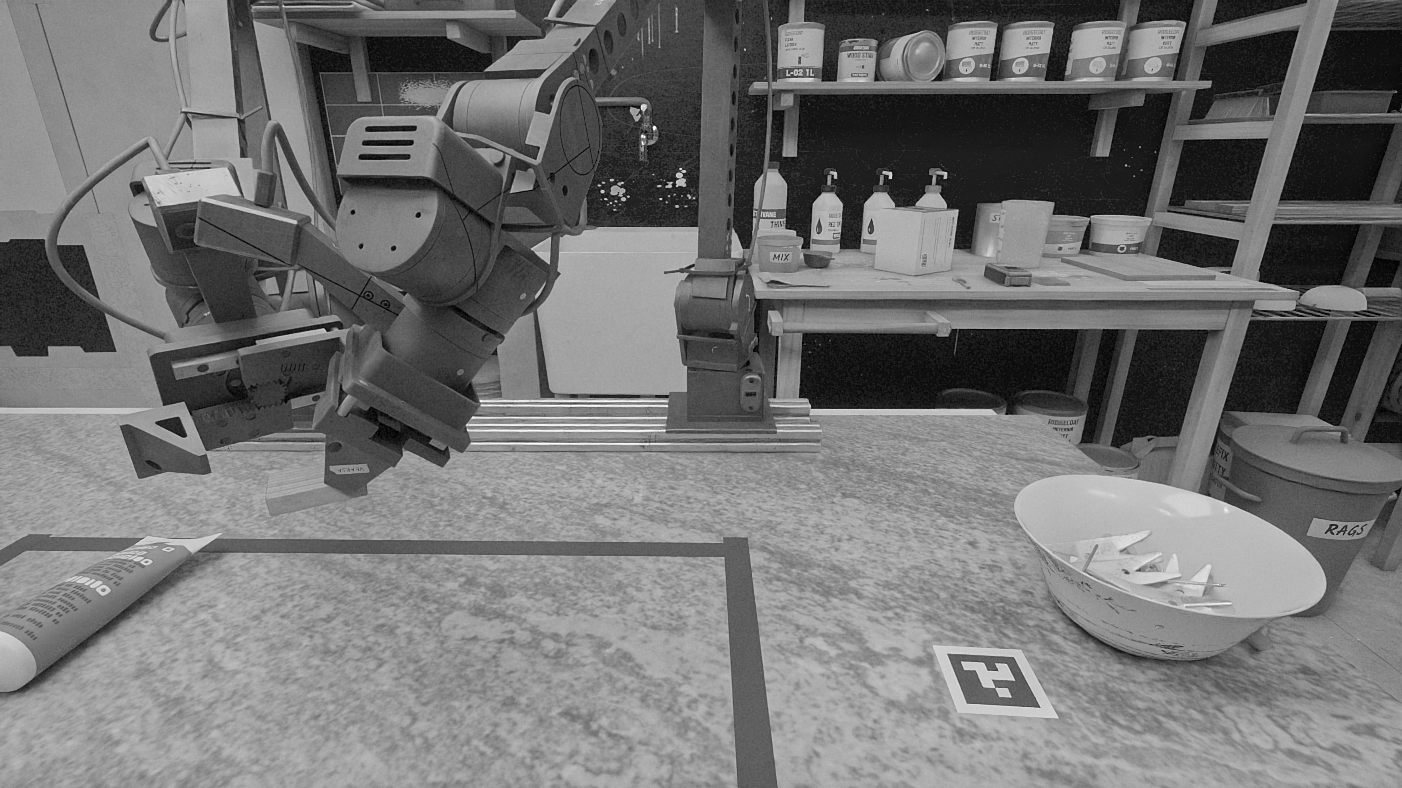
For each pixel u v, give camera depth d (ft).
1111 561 1.844
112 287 6.493
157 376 1.304
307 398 1.530
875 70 5.865
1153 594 1.734
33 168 6.116
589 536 2.201
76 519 2.305
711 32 2.358
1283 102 4.716
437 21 5.061
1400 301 5.818
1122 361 6.563
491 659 1.673
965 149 6.079
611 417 3.064
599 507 2.378
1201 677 1.614
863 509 2.363
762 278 4.807
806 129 6.043
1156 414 6.946
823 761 1.395
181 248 1.278
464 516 2.321
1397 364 6.827
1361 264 6.196
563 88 1.202
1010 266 4.710
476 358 1.256
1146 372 6.789
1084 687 1.585
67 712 1.518
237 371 1.409
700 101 5.977
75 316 6.604
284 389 1.441
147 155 6.060
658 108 6.004
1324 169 6.084
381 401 1.116
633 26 1.621
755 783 1.345
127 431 1.246
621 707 1.530
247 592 1.926
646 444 2.794
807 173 6.175
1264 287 4.599
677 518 2.307
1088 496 1.999
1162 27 5.202
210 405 1.412
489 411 3.054
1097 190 6.182
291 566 2.045
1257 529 1.763
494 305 1.217
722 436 2.779
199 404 1.395
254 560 2.075
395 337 1.202
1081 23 5.710
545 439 2.808
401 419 1.140
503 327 1.262
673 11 5.733
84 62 5.799
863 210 6.282
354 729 1.472
